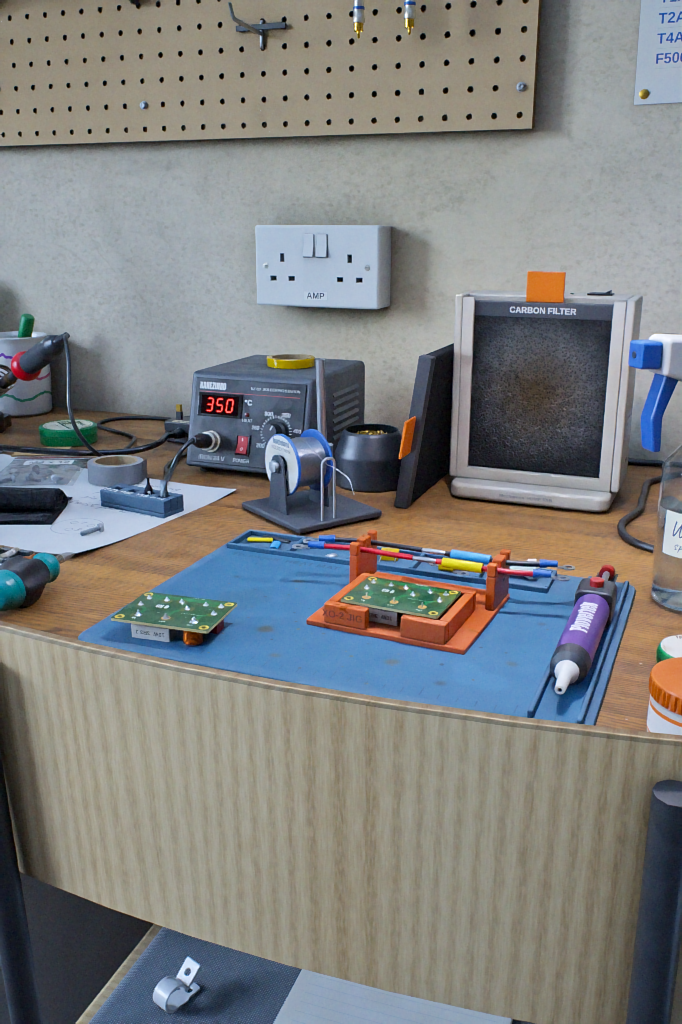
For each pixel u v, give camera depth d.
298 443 0.784
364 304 1.038
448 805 0.396
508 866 0.399
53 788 0.483
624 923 0.395
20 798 0.499
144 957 0.698
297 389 0.895
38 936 0.902
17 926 0.515
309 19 0.995
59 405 1.281
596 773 0.373
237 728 0.419
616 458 0.812
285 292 1.069
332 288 1.046
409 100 0.979
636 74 0.914
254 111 1.045
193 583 0.651
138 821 0.463
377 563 0.679
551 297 0.806
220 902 0.460
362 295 1.036
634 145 0.932
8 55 1.141
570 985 0.412
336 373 0.941
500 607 0.606
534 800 0.384
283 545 0.728
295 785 0.418
